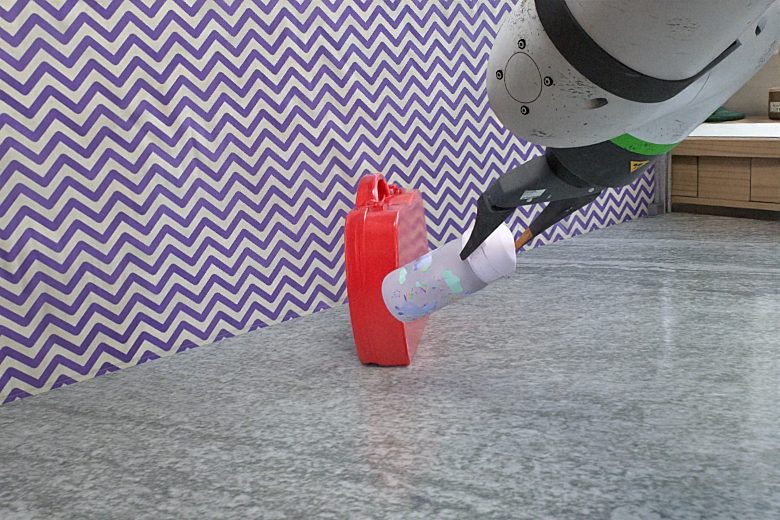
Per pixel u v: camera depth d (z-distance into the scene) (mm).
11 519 689
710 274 1241
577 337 1012
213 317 1138
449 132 1366
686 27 336
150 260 1067
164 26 1029
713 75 437
